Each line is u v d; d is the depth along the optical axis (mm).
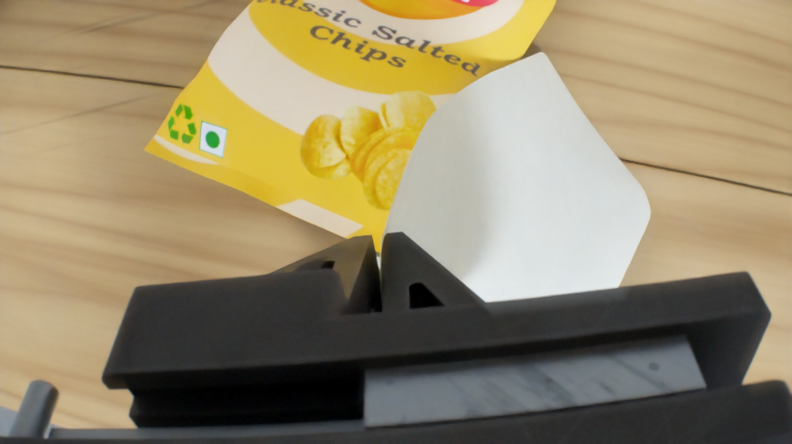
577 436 62
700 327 72
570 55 243
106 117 253
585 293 77
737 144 238
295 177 206
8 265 253
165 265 249
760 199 236
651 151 240
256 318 81
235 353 76
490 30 208
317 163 201
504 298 187
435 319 77
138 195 251
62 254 252
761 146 237
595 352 72
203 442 67
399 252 126
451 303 113
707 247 237
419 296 121
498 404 69
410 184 144
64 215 252
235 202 248
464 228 170
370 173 198
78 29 255
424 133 145
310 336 77
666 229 238
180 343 79
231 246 248
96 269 251
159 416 83
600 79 242
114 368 77
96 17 255
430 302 119
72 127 254
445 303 113
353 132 196
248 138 205
